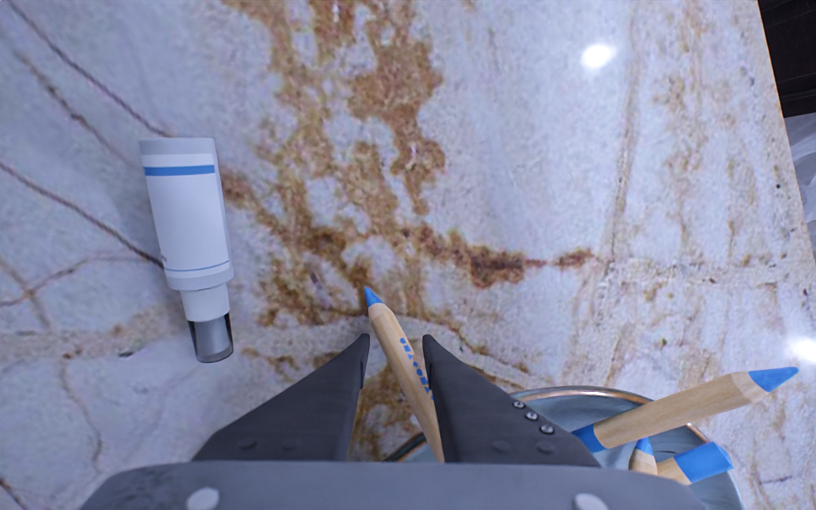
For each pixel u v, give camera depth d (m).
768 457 0.302
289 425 0.109
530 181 0.228
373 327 0.202
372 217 0.213
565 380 0.254
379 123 0.206
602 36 0.222
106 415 0.202
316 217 0.207
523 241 0.233
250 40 0.188
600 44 0.223
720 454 0.206
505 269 0.233
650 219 0.248
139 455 0.208
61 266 0.187
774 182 0.262
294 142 0.199
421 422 0.176
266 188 0.200
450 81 0.210
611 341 0.256
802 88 0.863
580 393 0.194
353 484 0.078
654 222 0.249
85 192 0.184
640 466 0.216
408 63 0.204
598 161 0.234
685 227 0.254
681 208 0.251
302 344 0.216
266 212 0.202
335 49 0.196
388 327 0.197
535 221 0.232
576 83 0.224
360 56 0.199
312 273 0.211
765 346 0.284
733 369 0.281
